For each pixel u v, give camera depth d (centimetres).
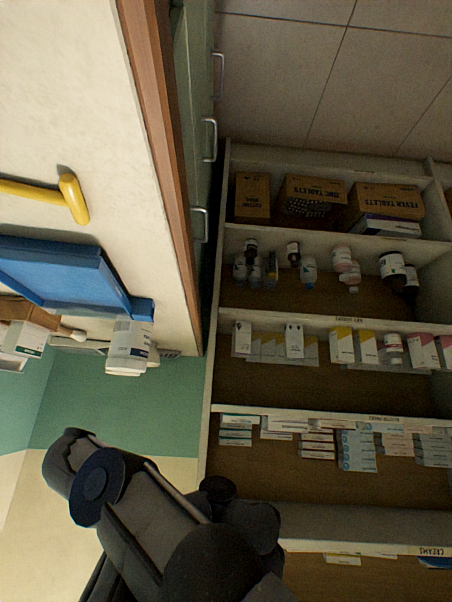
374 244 100.1
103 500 6.3
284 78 91.9
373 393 103.3
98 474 6.7
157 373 102.2
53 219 27.5
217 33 81.8
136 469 6.9
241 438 87.9
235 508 9.0
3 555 80.2
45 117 17.3
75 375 100.3
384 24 77.6
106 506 6.1
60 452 7.7
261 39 82.5
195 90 48.0
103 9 12.3
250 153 114.1
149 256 33.4
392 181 112.6
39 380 94.5
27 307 49.3
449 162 118.2
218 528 5.5
